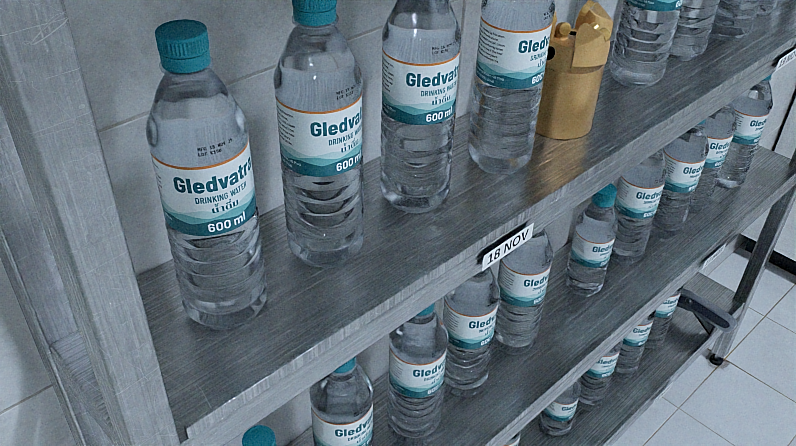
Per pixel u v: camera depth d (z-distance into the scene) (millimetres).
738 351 1771
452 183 730
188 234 506
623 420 1365
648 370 1459
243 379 534
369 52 692
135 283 395
